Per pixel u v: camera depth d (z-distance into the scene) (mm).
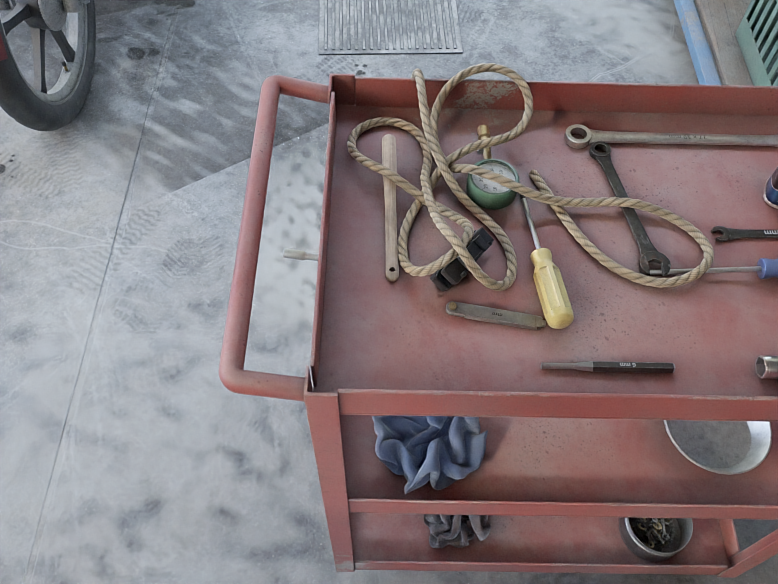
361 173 872
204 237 1730
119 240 1724
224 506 1395
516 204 852
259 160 809
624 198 834
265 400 1512
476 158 889
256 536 1366
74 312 1614
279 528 1375
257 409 1501
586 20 2184
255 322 1610
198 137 1900
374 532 1270
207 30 2125
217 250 1711
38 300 1629
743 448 1018
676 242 827
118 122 1923
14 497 1396
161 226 1745
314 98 896
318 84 895
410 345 750
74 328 1593
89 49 1961
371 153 890
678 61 2095
